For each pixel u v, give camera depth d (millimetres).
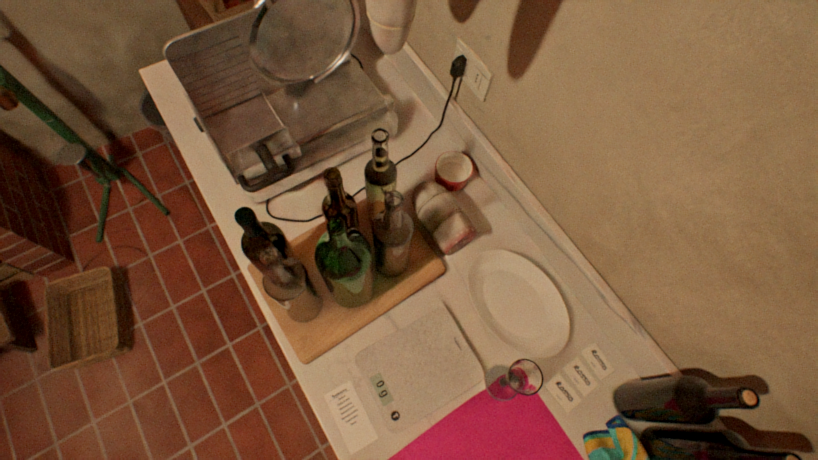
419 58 1039
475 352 865
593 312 893
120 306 1673
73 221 1875
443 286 917
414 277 898
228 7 1250
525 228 967
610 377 861
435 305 899
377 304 871
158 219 1901
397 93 1119
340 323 852
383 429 800
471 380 826
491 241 965
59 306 1663
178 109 1061
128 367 1651
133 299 1755
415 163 1037
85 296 1744
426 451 788
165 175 1990
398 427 786
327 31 917
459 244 901
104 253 1826
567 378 855
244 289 1798
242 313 1758
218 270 1824
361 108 1007
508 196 962
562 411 830
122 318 1656
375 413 810
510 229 980
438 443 795
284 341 853
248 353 1696
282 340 854
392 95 1116
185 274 1809
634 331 802
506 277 926
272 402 1630
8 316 1526
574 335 891
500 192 985
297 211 968
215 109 919
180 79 814
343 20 917
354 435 792
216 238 1883
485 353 866
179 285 1789
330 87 1026
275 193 952
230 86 892
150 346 1688
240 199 972
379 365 828
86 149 1728
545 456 796
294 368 834
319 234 925
